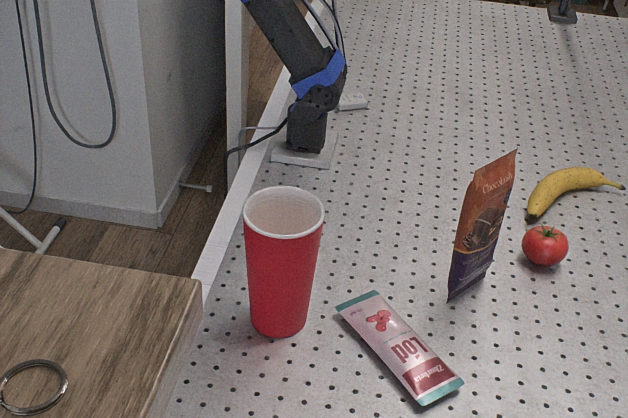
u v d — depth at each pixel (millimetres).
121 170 2070
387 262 944
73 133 2016
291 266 750
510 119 1254
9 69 1920
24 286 377
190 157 2379
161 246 2114
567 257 974
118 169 2069
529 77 1384
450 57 1431
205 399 758
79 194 2152
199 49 2334
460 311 882
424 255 959
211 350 810
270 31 1000
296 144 1102
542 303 901
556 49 1491
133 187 2101
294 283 770
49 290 376
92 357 344
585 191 1098
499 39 1512
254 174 1085
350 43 1453
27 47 1869
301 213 798
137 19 1769
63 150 2059
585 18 1630
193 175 2399
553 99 1321
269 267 751
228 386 773
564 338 857
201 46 2352
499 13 1622
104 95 1921
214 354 806
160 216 2154
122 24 1784
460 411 766
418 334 848
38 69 1905
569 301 907
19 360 340
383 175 1098
